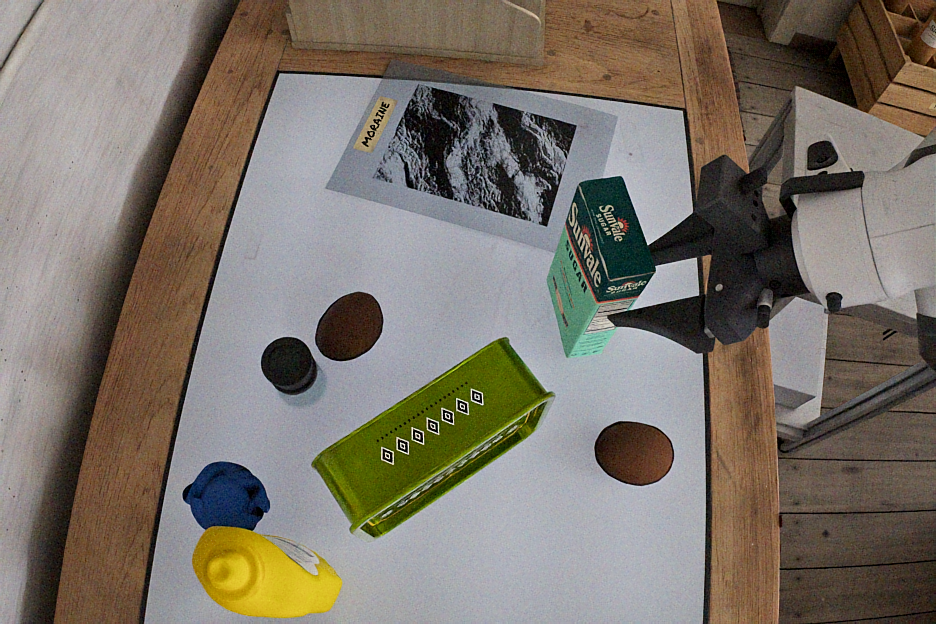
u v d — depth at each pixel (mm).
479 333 631
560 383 613
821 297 391
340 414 593
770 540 554
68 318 600
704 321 451
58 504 587
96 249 644
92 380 656
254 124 728
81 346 629
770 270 417
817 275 382
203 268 649
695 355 629
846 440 1511
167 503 550
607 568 543
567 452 586
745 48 2071
